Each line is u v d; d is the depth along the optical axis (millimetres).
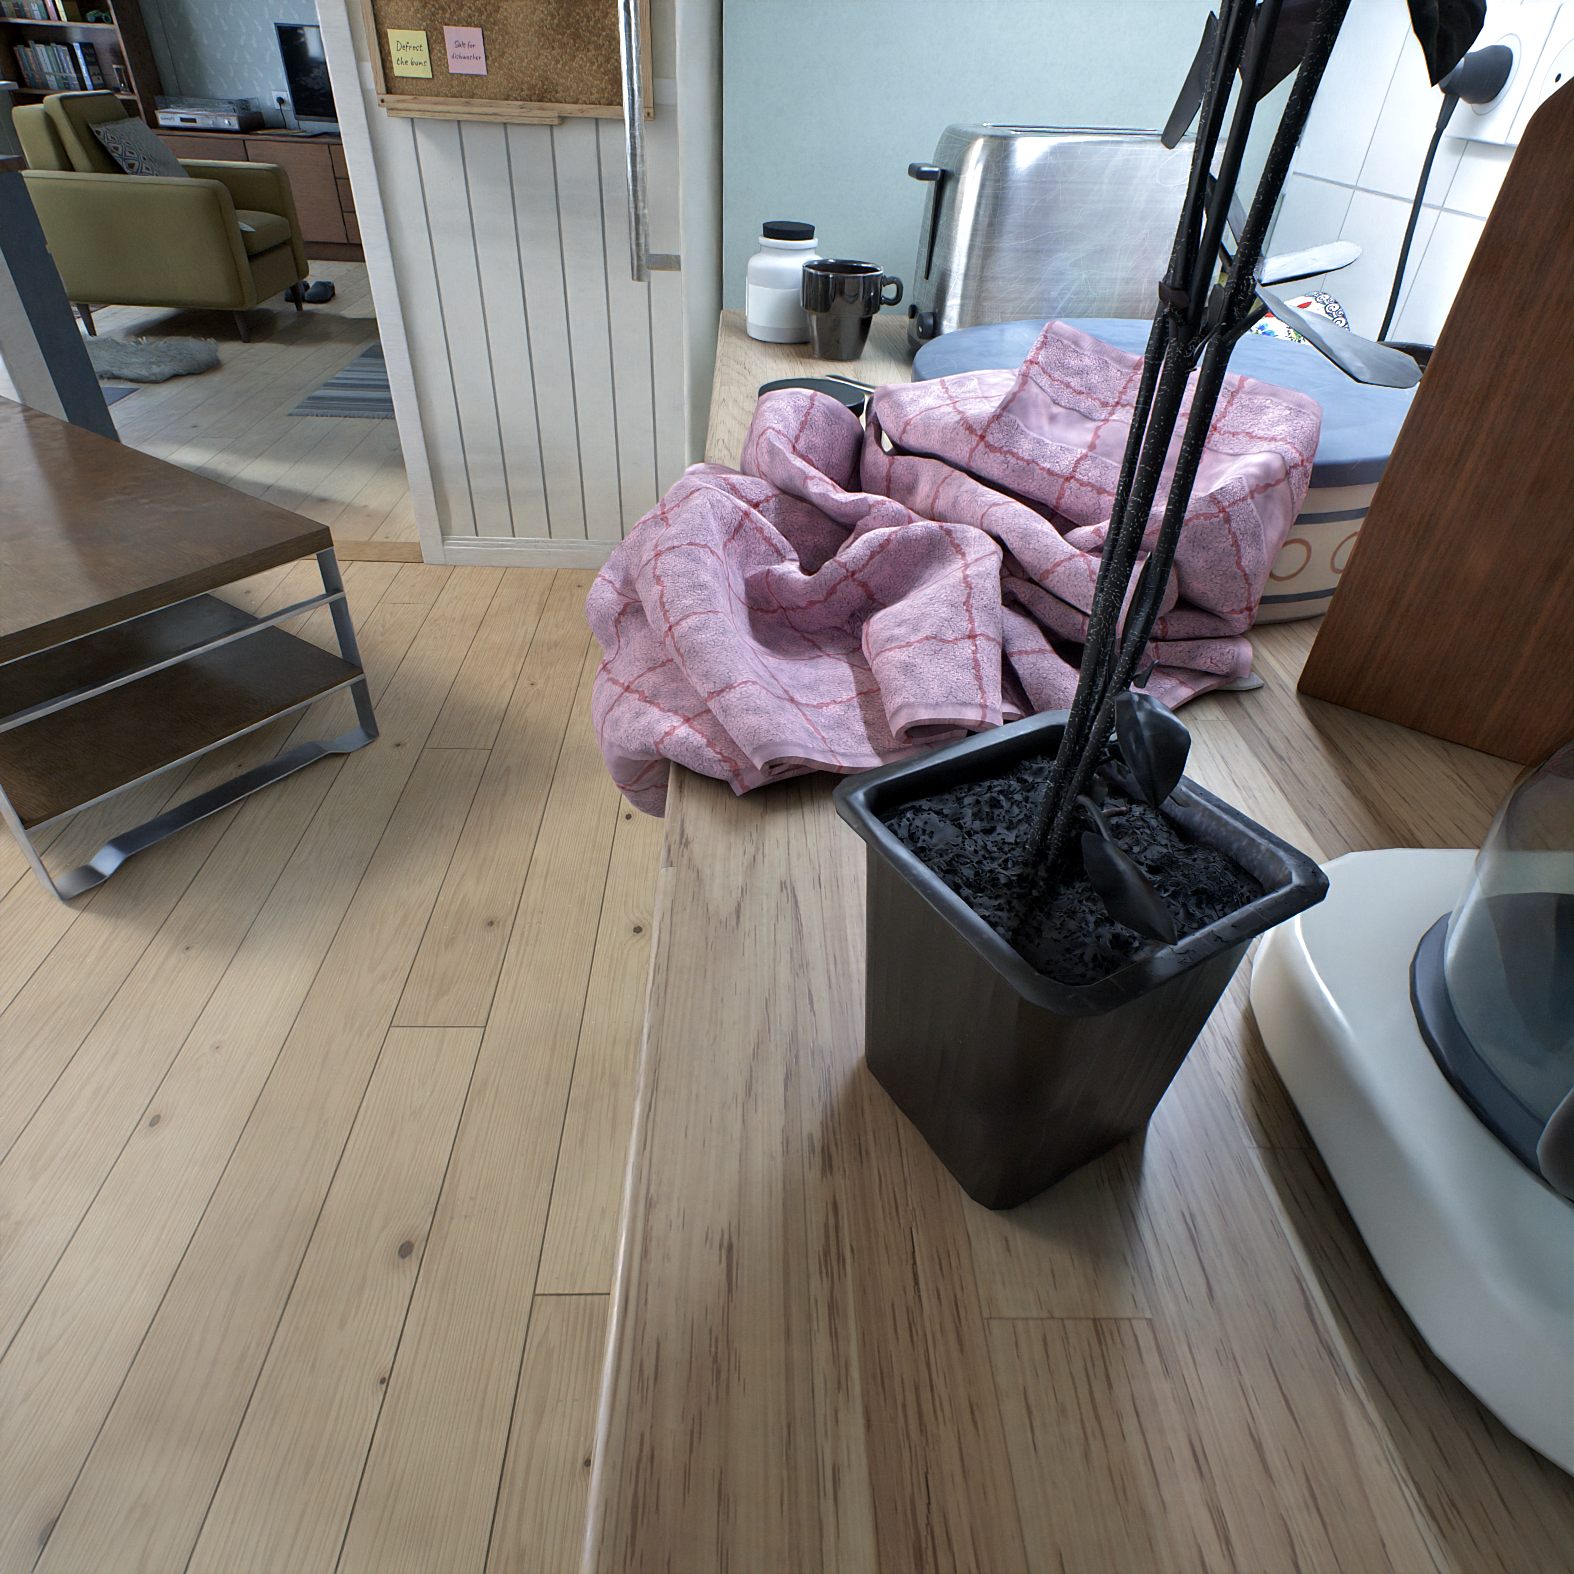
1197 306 164
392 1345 1088
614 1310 243
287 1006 1453
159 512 1759
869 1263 254
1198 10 1015
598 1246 1183
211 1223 1190
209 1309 1112
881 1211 265
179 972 1498
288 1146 1273
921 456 584
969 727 429
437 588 2550
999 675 438
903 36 1021
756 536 525
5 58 5441
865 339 970
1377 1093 255
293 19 5563
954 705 418
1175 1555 208
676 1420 224
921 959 248
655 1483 214
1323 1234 265
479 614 2446
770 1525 209
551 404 2433
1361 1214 257
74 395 2727
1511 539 412
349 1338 1092
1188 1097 298
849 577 486
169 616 2040
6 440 2012
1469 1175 236
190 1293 1125
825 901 360
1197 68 178
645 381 2407
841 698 450
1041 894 233
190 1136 1280
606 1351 236
